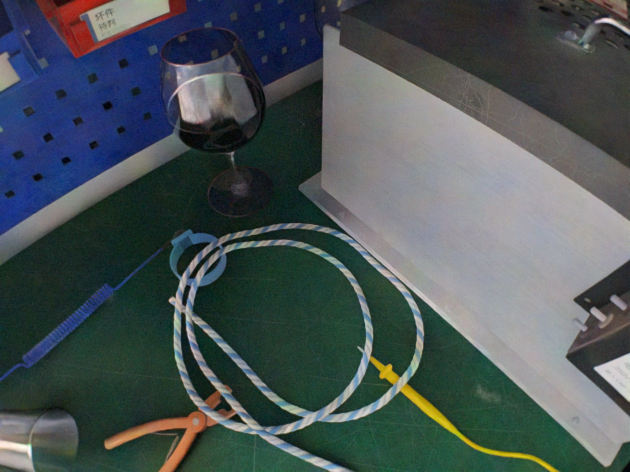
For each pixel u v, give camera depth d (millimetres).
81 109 359
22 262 425
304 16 527
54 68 312
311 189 469
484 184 253
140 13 225
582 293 231
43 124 339
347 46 275
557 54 224
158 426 310
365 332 368
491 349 340
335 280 403
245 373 347
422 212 330
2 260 435
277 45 486
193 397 321
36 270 418
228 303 390
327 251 425
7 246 429
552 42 234
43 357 355
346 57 287
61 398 330
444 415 319
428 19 250
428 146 275
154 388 339
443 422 309
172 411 326
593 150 173
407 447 305
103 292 384
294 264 416
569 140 181
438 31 239
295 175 497
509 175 231
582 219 203
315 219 453
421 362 348
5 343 362
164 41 374
